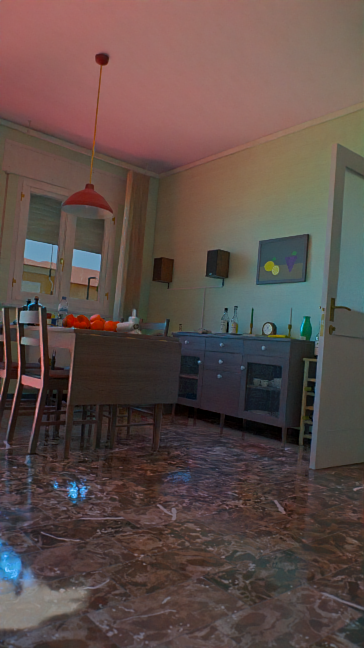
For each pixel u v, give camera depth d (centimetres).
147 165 572.3
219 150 517.0
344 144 405.3
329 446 307.7
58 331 290.0
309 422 383.9
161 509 206.8
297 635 121.3
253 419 400.6
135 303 563.8
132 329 313.2
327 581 152.1
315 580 152.2
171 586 141.2
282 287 442.5
